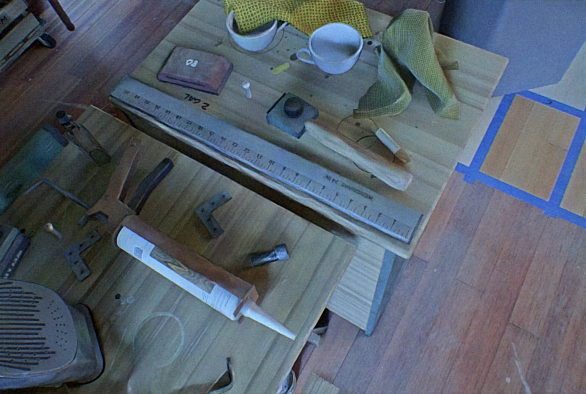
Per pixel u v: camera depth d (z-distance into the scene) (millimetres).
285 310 690
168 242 701
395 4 2069
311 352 1408
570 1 1407
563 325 1393
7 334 535
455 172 1658
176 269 679
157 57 948
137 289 721
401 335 1413
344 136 792
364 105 844
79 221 743
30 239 775
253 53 934
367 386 1353
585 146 1669
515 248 1513
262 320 651
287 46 936
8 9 1827
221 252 740
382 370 1371
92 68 2020
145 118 881
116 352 679
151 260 694
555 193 1593
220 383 649
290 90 883
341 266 715
